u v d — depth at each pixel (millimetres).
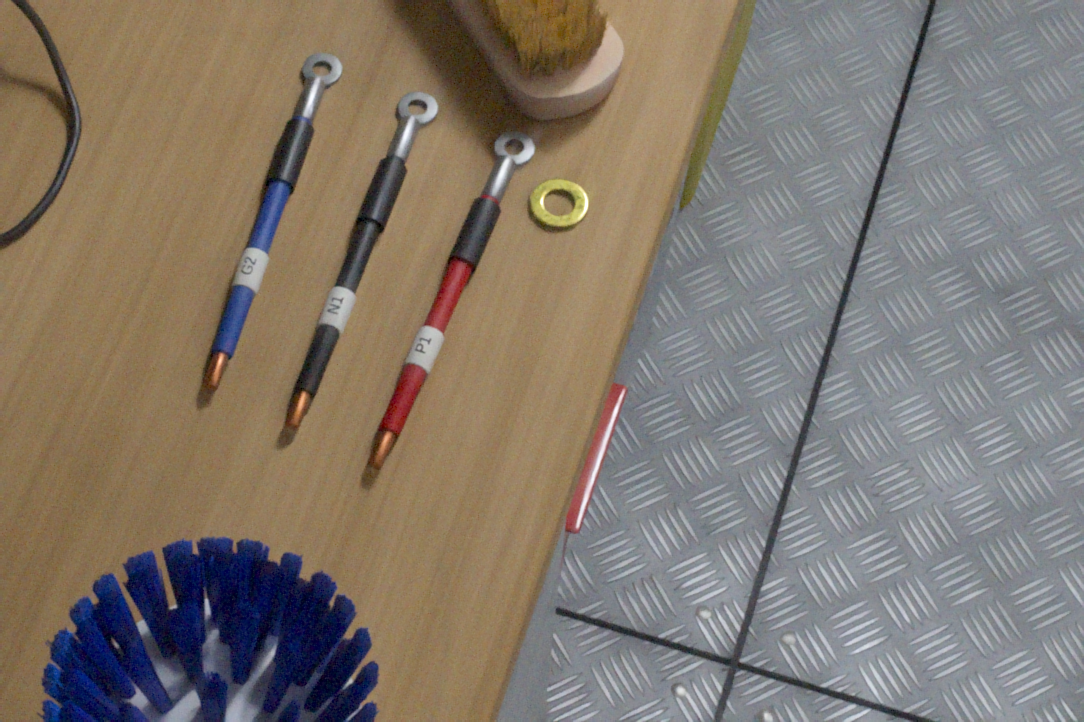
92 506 1034
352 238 1099
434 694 1001
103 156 1114
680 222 2183
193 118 1125
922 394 2112
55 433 1049
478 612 1018
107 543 1026
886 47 2279
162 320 1076
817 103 2248
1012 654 2005
